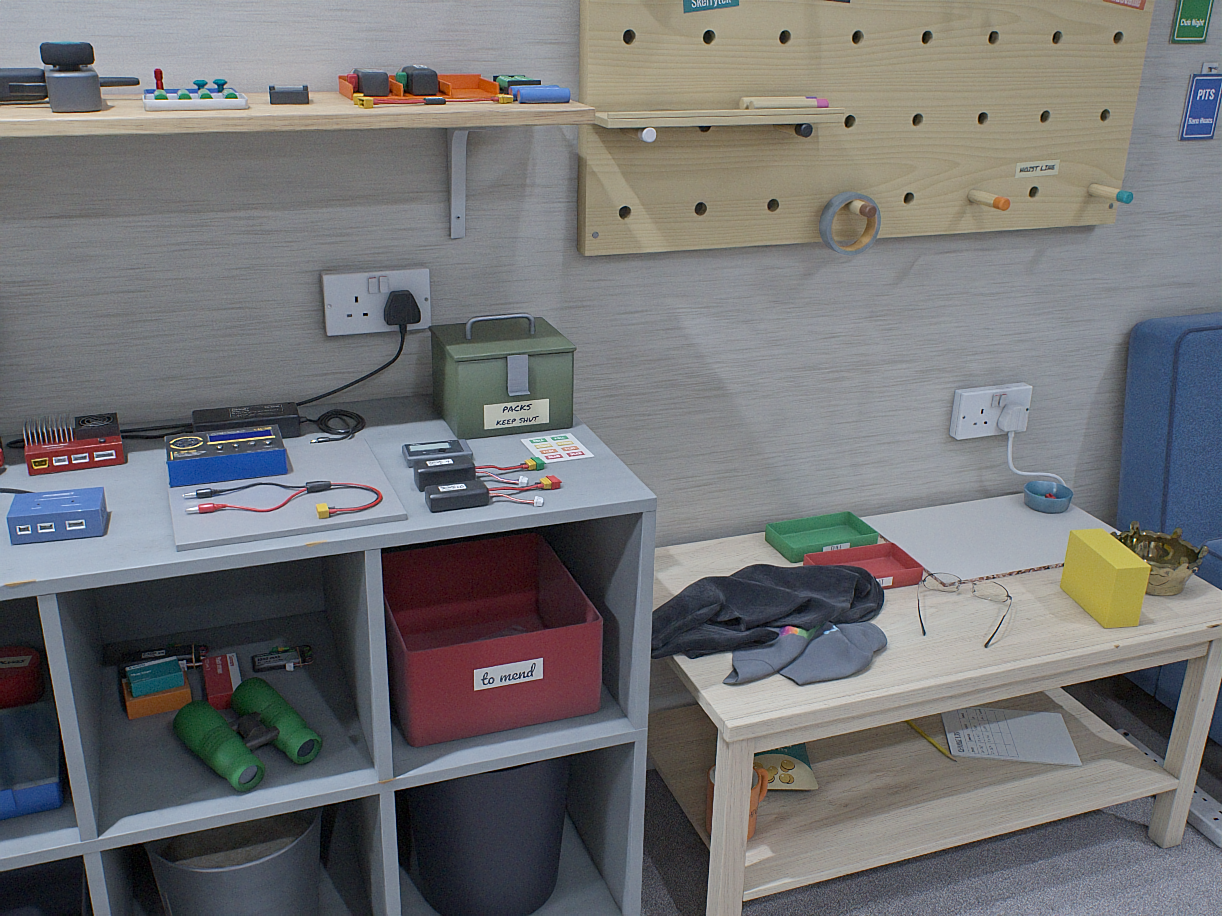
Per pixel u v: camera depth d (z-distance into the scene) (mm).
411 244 1694
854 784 1926
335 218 1644
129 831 1370
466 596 1787
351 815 1828
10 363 1566
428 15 1591
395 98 1503
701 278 1872
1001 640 1745
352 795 1456
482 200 1706
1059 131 1959
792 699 1593
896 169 1878
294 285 1658
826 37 1757
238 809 1410
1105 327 2195
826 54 1767
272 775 1470
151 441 1585
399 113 1390
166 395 1651
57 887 1740
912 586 1893
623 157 1715
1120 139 2007
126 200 1544
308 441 1597
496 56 1641
